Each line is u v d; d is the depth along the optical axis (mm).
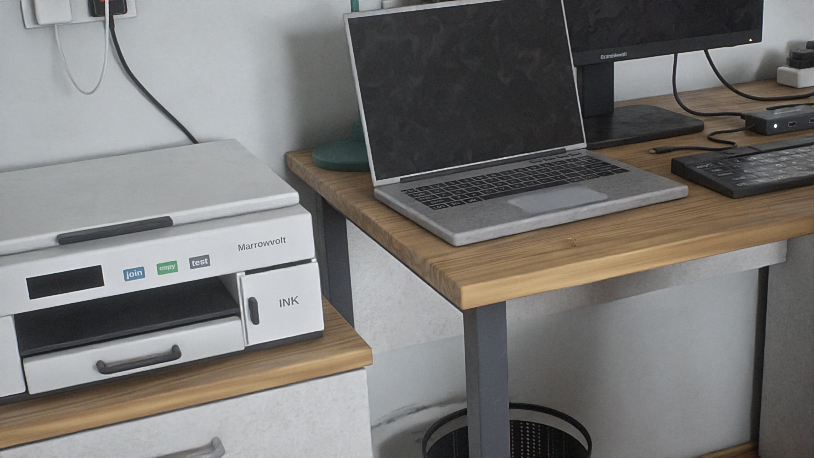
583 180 1292
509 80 1387
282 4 1518
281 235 1179
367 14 1311
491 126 1377
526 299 1725
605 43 1542
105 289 1122
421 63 1339
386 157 1320
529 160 1393
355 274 1597
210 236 1149
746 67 1852
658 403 1993
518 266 1076
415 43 1336
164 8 1458
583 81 1594
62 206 1206
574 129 1425
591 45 1535
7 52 1399
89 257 1106
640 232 1150
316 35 1549
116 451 1123
